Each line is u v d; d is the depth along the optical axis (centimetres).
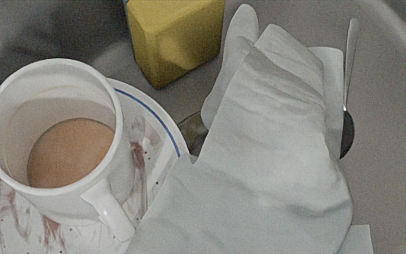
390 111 47.0
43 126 39.0
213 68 47.8
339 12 50.1
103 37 46.5
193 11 39.1
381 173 45.1
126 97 41.3
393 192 44.6
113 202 30.8
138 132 40.7
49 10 40.1
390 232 43.5
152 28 38.3
